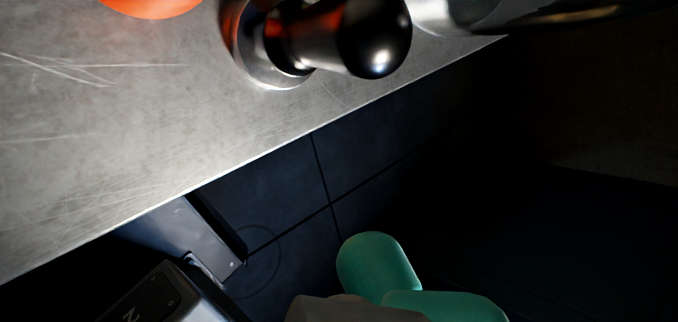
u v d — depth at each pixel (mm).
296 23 197
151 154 211
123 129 201
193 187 229
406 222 1562
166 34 205
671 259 1158
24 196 180
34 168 180
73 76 184
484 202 1641
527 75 1734
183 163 223
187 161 224
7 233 178
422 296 72
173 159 219
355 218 1520
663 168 1495
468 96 1843
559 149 1771
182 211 832
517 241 1344
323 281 1473
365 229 1565
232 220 1195
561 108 1685
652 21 1331
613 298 1040
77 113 187
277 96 253
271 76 236
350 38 165
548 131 1773
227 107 233
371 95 303
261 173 1230
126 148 203
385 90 311
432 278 1246
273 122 254
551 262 1214
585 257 1216
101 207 200
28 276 682
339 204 1456
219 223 891
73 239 195
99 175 197
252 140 247
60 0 176
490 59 1832
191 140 223
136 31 197
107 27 189
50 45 176
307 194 1356
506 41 1738
